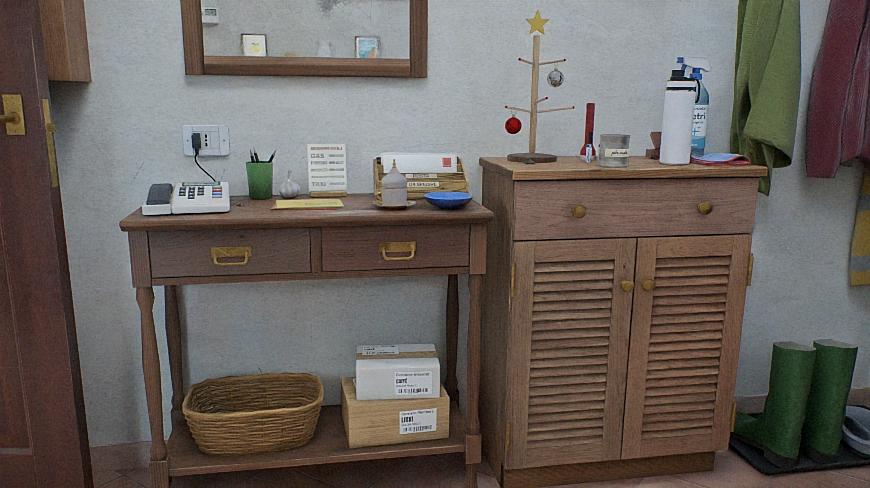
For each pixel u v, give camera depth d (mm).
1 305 1572
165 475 1677
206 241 1572
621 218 1740
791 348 2052
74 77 1636
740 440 2184
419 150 1956
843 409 2012
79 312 1889
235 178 1884
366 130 1917
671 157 1794
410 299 2050
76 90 1766
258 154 1880
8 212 1514
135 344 1936
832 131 2059
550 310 1765
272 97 1854
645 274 1787
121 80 1779
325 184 1889
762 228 2206
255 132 1866
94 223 1845
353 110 1899
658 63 2023
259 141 1873
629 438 1890
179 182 1860
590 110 1871
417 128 1941
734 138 2097
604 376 1840
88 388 1940
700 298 1839
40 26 1459
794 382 1962
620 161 1727
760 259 2230
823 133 2078
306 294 1991
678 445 1923
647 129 2063
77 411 1626
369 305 2031
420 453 1798
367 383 1790
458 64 1921
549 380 1813
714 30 2031
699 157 1885
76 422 1625
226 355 1989
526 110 1837
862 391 2408
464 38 1909
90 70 1760
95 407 1955
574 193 1703
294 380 1948
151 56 1779
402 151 1948
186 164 1853
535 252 1720
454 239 1675
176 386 1920
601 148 1746
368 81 1889
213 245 1576
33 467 1654
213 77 1817
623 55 1999
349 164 1930
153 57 1780
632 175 1707
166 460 1672
